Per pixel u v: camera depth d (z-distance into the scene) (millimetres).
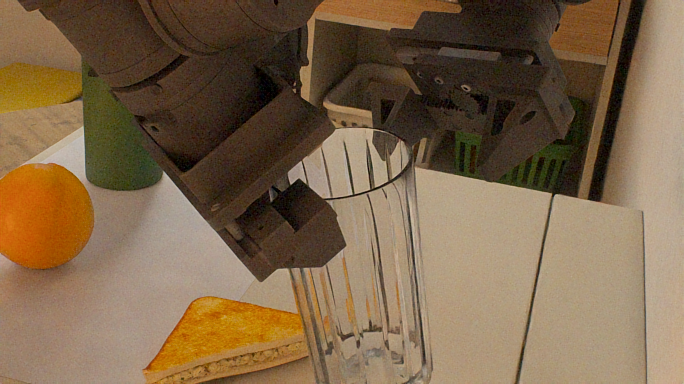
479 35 538
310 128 408
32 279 733
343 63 2065
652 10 1411
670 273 676
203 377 626
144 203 866
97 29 377
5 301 702
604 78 1672
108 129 858
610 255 853
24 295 711
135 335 677
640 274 826
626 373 687
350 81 2048
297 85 1081
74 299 712
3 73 2305
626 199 1188
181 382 616
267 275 405
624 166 1337
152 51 385
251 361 642
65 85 2267
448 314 739
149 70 389
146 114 407
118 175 877
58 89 2238
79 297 715
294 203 420
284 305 731
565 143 2053
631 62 1679
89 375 631
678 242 667
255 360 646
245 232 415
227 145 400
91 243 791
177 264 772
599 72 2009
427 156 1873
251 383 638
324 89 1949
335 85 2034
